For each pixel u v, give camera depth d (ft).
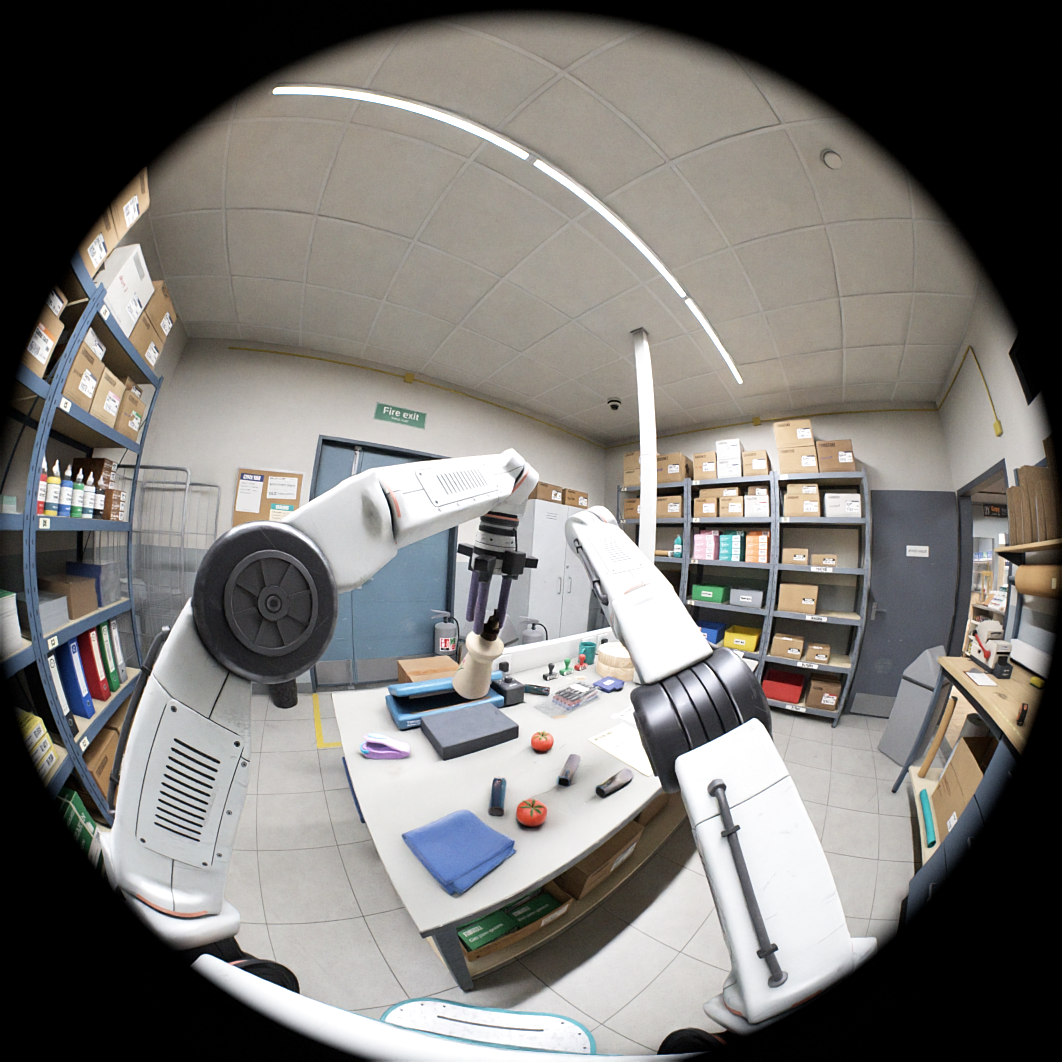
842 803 2.084
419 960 0.919
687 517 9.204
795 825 0.263
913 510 3.737
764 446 8.162
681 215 2.416
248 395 5.253
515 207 2.805
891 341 2.307
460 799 1.517
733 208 1.878
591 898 1.724
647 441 5.742
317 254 3.078
